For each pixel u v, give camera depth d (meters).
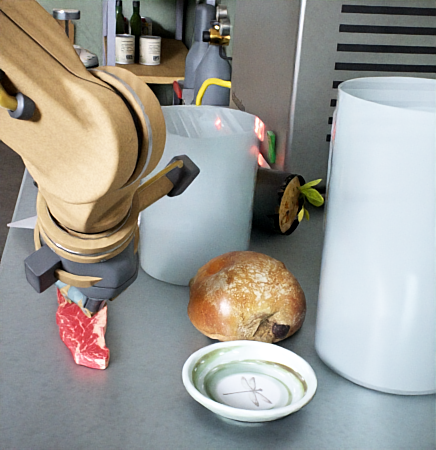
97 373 0.583
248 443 0.515
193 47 2.950
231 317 0.616
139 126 0.374
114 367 0.592
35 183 0.974
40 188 0.424
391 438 0.531
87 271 0.475
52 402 0.545
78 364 0.593
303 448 0.514
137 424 0.527
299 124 0.943
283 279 0.637
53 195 0.382
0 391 0.554
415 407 0.568
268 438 0.522
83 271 0.475
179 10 4.388
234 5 2.946
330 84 0.932
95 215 0.417
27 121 0.353
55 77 0.352
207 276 0.650
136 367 0.593
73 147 0.360
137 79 0.383
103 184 0.364
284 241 0.853
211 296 0.624
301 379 0.563
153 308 0.685
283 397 0.552
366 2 0.903
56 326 0.645
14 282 0.717
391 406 0.567
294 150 0.955
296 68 0.919
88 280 0.478
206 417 0.539
